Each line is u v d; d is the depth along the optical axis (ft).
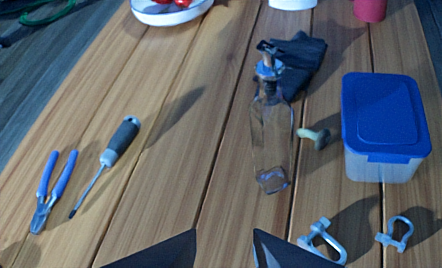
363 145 1.713
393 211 1.753
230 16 3.121
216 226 1.832
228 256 1.717
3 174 2.225
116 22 3.301
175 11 3.236
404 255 1.592
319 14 2.999
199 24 3.101
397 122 1.773
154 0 3.218
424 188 1.810
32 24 8.891
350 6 3.041
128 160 2.186
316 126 2.189
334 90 2.375
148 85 2.629
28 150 2.343
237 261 1.695
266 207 1.870
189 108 2.420
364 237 1.687
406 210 1.745
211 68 2.671
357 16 2.890
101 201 2.009
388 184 1.860
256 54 2.721
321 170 1.977
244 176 2.014
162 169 2.112
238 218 1.847
